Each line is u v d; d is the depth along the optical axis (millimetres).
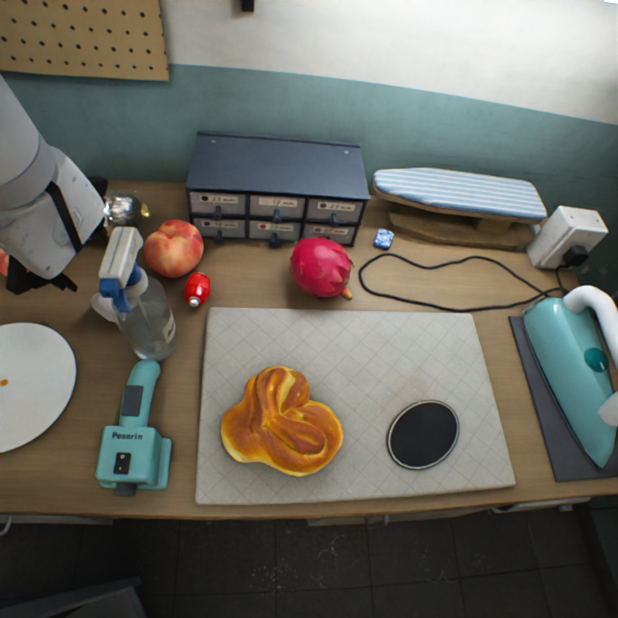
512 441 596
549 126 700
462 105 666
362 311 669
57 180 320
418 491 529
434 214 815
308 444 496
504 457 569
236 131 699
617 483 581
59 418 522
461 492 546
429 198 702
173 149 722
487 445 575
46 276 380
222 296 661
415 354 640
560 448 593
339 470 531
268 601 1149
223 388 568
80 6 496
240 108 660
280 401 527
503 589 1244
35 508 461
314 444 498
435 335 664
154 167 753
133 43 540
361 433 562
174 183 781
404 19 546
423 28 556
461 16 542
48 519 944
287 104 659
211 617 1106
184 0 512
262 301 666
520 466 577
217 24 542
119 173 758
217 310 632
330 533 1278
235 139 690
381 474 535
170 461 517
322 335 635
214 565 1181
